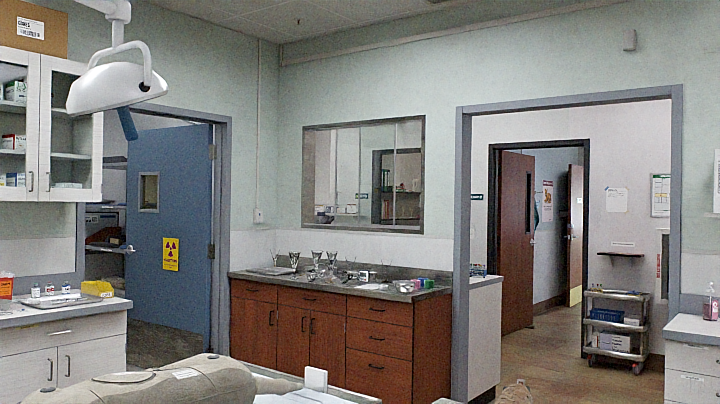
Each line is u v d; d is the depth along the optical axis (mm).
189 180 4432
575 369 4963
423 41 3862
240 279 4228
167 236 4584
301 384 1680
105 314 2920
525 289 6579
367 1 3656
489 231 5915
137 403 1217
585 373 4850
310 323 3796
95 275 5855
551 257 7878
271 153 4647
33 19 2912
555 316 7319
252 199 4487
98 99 1204
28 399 1164
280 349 3964
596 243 5278
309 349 3801
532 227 6721
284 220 4646
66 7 3316
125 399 1208
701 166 2861
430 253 3808
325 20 4052
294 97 4594
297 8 3810
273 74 4656
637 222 5068
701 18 2869
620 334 4982
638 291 5056
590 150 5321
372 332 3484
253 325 4135
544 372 4860
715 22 2832
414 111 3899
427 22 3845
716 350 2407
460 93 3687
